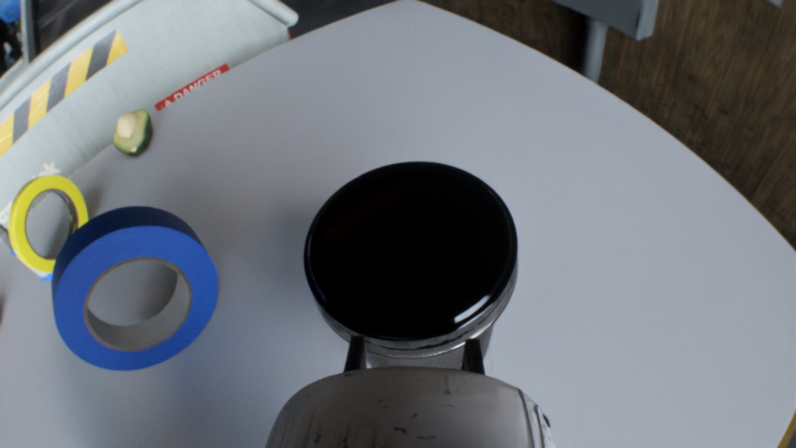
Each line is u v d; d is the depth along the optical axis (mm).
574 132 325
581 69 1516
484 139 333
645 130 316
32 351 263
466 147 330
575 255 251
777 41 629
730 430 148
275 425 81
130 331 223
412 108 376
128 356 211
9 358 260
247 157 371
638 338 205
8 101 354
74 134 490
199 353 247
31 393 232
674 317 207
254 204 328
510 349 220
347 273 139
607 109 341
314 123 386
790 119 719
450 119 357
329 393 80
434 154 330
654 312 213
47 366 250
